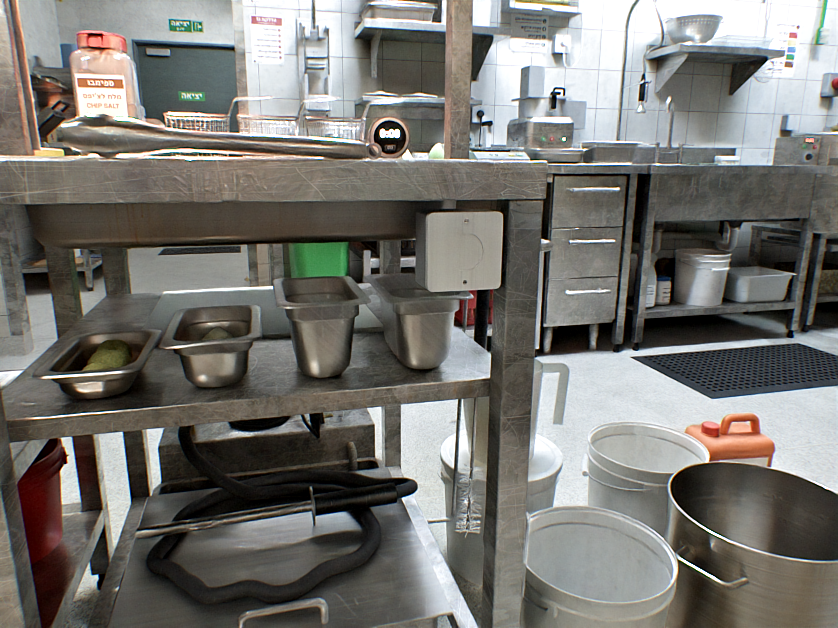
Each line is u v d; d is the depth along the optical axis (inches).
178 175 21.79
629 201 109.74
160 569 32.76
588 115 131.02
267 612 28.79
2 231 107.79
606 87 130.58
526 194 25.37
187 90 248.96
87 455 47.94
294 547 35.62
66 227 25.50
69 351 27.95
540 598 37.67
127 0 234.56
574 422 85.10
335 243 99.10
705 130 139.17
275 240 28.04
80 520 47.56
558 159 104.99
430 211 25.47
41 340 123.07
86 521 47.43
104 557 50.22
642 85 120.23
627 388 98.17
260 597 30.97
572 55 126.99
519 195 25.30
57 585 40.24
